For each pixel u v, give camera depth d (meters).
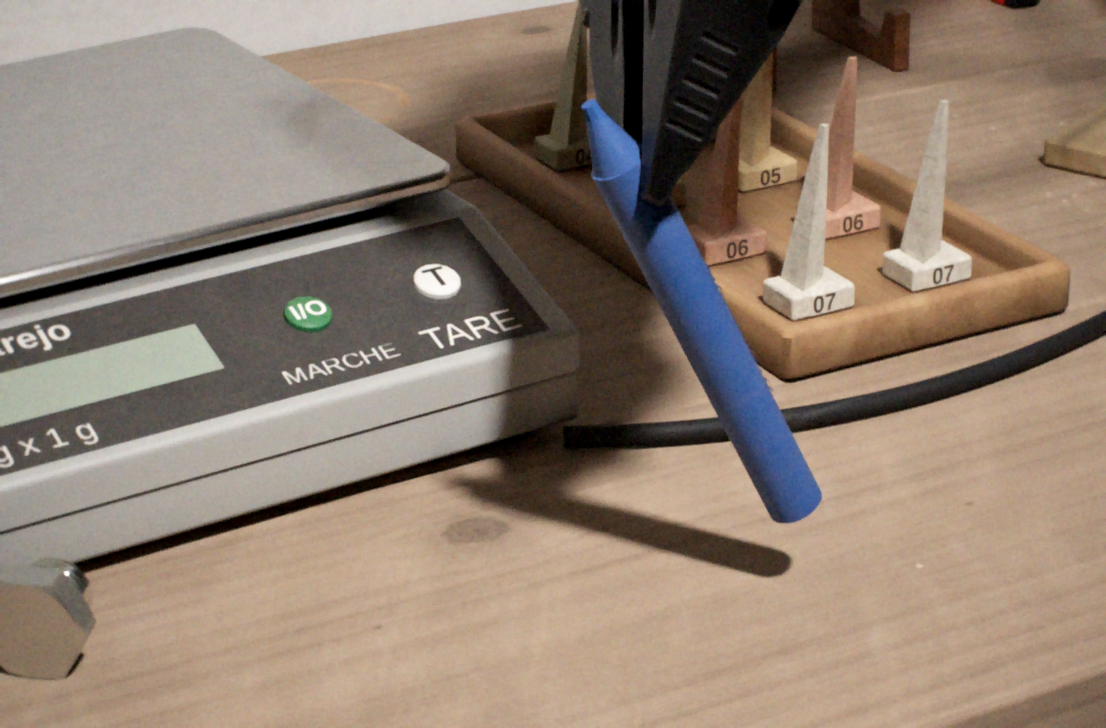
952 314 0.887
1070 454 0.811
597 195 1.008
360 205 0.832
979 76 1.153
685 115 0.655
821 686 0.690
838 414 0.829
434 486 0.800
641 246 0.679
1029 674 0.693
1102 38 1.202
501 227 0.995
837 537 0.765
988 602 0.728
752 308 0.875
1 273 0.775
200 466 0.755
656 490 0.795
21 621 0.692
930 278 0.916
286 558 0.760
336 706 0.685
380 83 1.155
